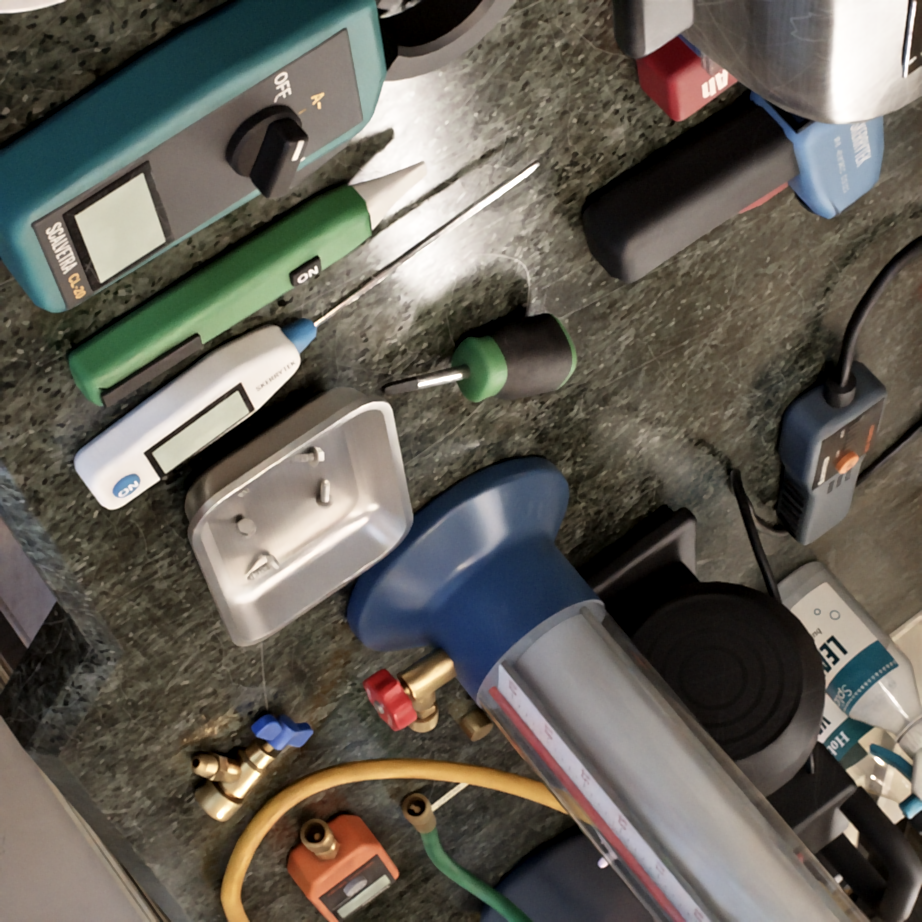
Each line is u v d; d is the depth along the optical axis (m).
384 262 0.910
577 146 0.936
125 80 0.709
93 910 1.904
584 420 1.151
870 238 1.208
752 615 1.256
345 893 1.388
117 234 0.724
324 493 0.999
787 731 1.227
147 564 0.975
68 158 0.699
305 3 0.719
